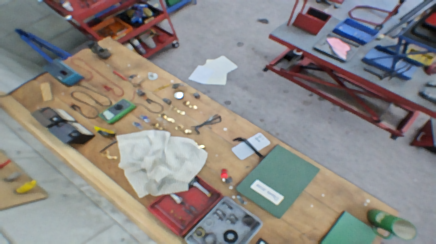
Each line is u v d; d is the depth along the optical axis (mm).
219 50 1921
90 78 769
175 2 1997
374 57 1164
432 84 1122
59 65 737
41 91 748
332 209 592
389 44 1279
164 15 1455
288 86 1759
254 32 2023
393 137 1560
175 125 697
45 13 1526
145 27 1416
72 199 450
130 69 794
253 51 1920
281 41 1313
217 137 680
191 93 745
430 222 1328
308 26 1273
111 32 1390
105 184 569
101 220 445
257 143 665
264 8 2171
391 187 1417
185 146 663
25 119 637
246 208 590
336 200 602
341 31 1271
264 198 584
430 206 1368
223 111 721
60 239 341
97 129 634
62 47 1827
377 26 1996
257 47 1941
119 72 787
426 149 1535
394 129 1601
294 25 1334
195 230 559
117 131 686
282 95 1720
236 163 645
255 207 592
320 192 611
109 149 660
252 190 592
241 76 1798
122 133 683
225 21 2083
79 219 408
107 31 1413
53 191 437
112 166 637
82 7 1099
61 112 672
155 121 702
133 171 624
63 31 1723
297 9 2170
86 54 823
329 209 591
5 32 1444
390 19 2121
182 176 576
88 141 670
